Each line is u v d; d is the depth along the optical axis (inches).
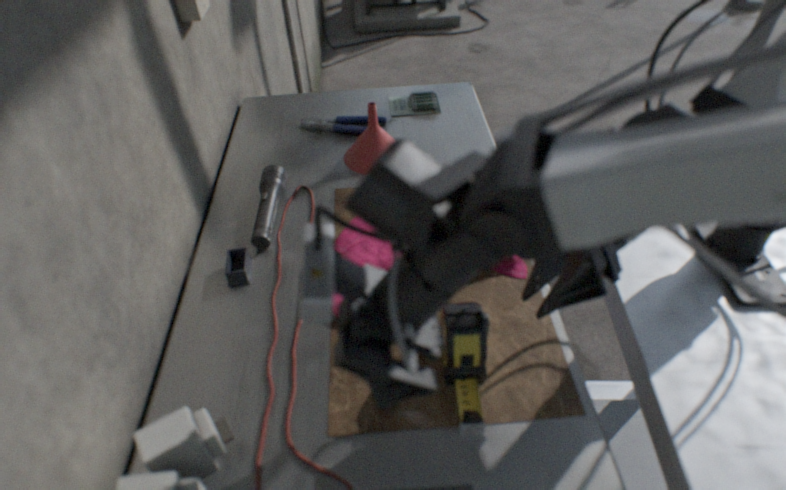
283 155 37.98
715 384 22.37
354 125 40.64
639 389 24.01
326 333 26.05
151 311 25.53
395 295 16.59
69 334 18.83
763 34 90.89
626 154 11.51
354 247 29.78
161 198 27.68
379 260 28.81
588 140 12.57
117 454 21.44
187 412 19.72
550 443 21.41
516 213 12.68
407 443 21.69
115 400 21.60
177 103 30.91
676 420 21.25
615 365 60.46
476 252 13.85
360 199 15.05
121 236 23.12
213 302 27.86
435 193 14.03
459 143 38.14
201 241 31.49
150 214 26.22
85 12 21.50
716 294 25.99
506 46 127.00
